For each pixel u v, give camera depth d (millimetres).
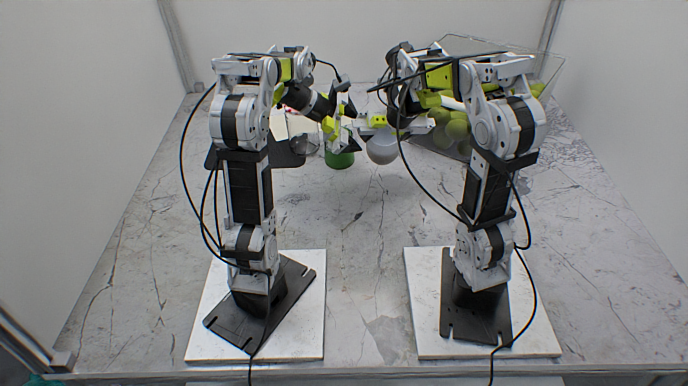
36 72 799
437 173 1142
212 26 1387
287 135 1295
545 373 799
